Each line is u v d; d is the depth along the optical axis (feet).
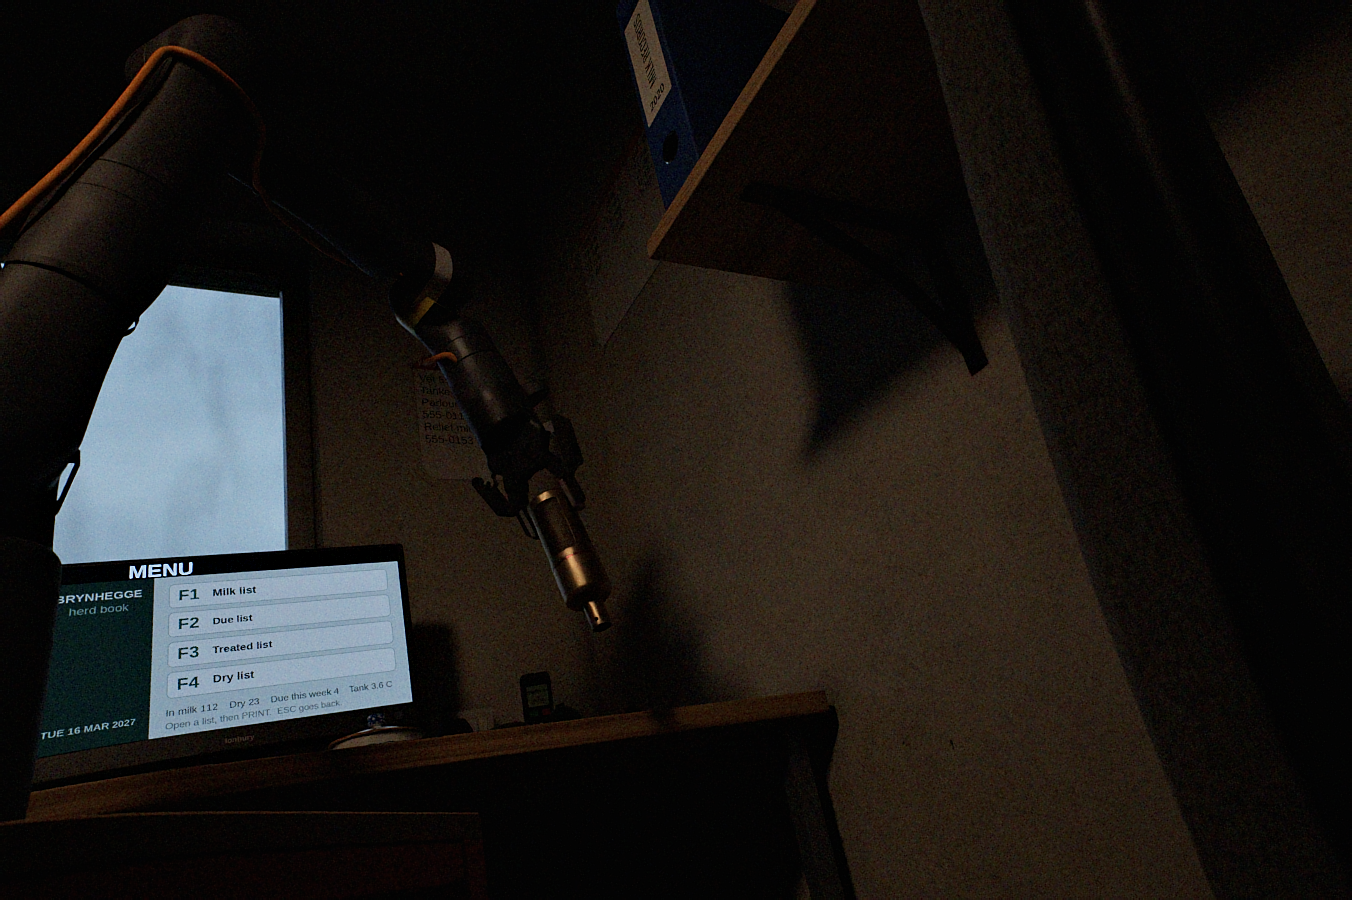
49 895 1.048
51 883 1.052
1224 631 0.694
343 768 2.701
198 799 2.507
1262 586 0.736
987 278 3.061
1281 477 0.725
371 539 5.593
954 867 3.113
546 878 4.892
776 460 4.110
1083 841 2.680
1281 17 2.305
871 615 3.518
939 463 3.226
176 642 4.216
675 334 5.002
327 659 4.425
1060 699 2.761
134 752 3.931
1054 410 0.814
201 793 2.510
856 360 3.641
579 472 6.163
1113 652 2.610
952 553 3.160
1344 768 0.696
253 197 6.367
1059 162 0.860
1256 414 0.744
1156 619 0.720
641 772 4.145
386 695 4.437
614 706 5.554
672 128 3.060
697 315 4.791
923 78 2.659
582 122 6.285
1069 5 0.935
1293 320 1.283
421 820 1.756
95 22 6.457
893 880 3.372
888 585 3.438
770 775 4.083
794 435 3.994
